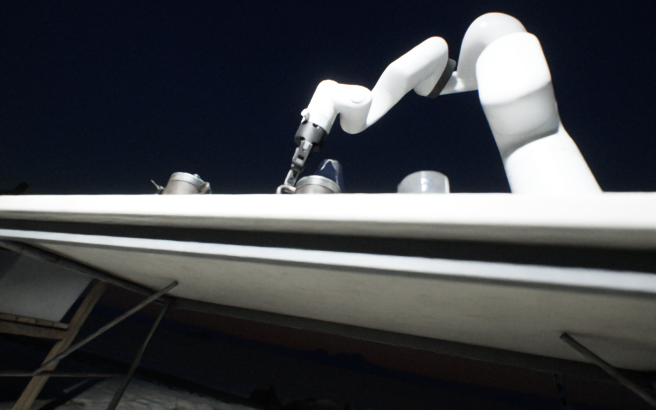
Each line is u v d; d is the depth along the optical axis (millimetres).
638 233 189
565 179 345
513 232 215
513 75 404
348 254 262
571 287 203
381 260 249
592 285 196
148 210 343
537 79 381
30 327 1337
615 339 422
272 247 291
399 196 255
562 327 420
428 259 238
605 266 201
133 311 688
